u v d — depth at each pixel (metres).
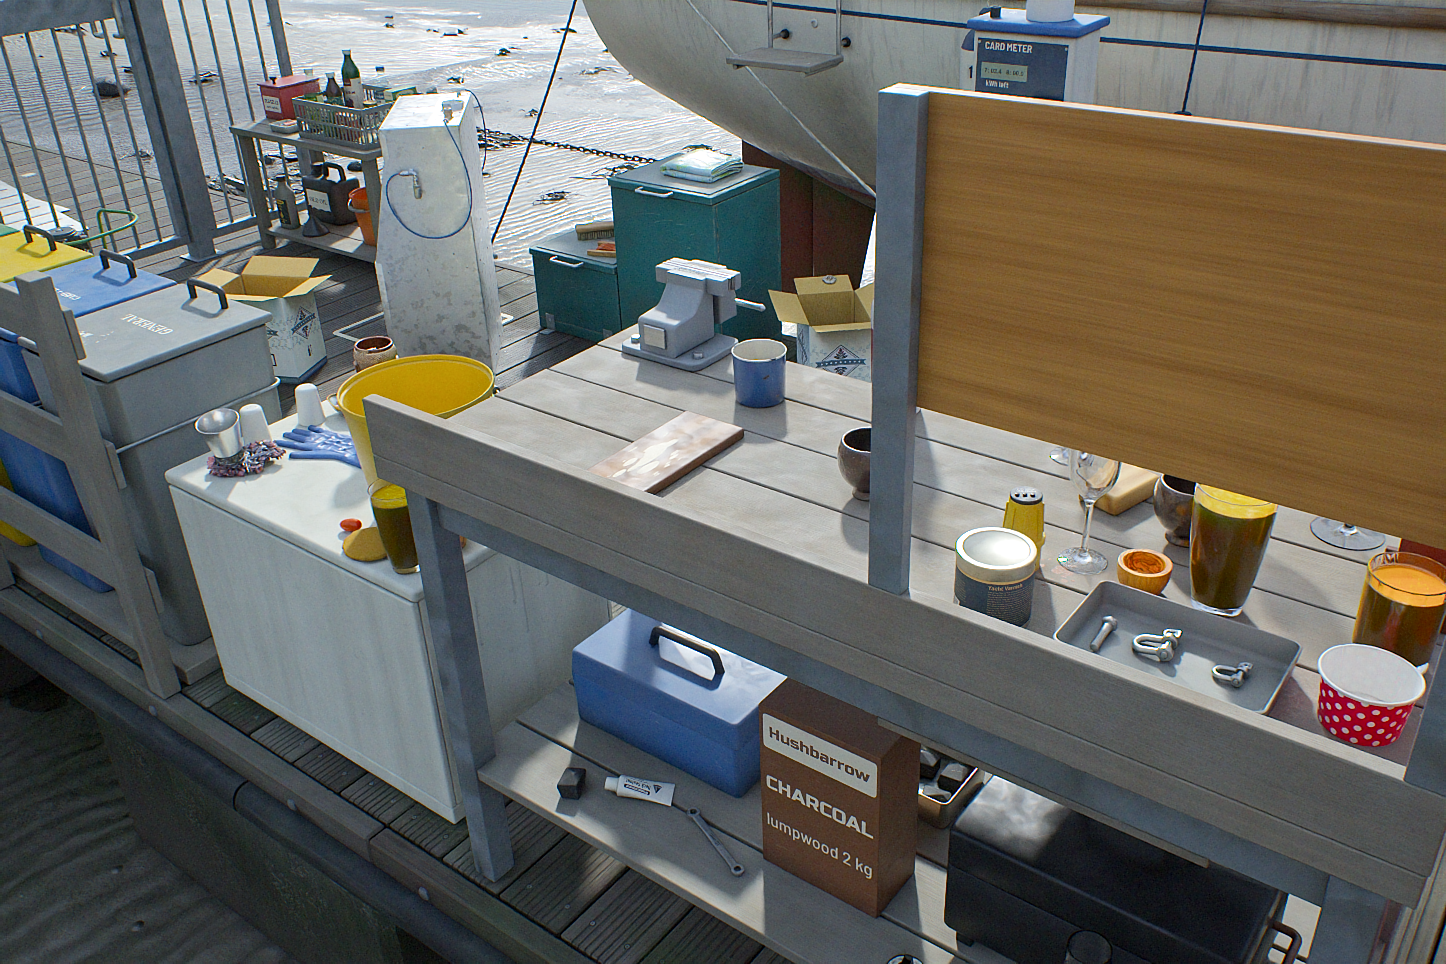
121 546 2.516
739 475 1.725
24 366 2.679
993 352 1.134
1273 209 0.935
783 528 1.600
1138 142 0.976
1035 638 1.229
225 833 3.184
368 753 2.438
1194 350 1.018
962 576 1.371
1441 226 0.872
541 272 4.365
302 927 3.122
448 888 2.206
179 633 2.780
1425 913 2.082
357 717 2.402
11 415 2.670
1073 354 1.086
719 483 1.708
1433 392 0.920
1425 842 1.051
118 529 2.501
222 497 2.383
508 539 1.768
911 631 1.311
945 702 1.323
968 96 1.047
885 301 1.159
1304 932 1.739
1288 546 1.521
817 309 3.870
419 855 2.277
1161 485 1.507
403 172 3.705
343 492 2.381
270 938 3.311
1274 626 1.381
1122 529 1.568
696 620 1.586
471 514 1.727
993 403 1.157
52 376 2.342
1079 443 1.119
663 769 2.073
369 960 2.932
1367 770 1.056
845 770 1.692
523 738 2.154
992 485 1.677
